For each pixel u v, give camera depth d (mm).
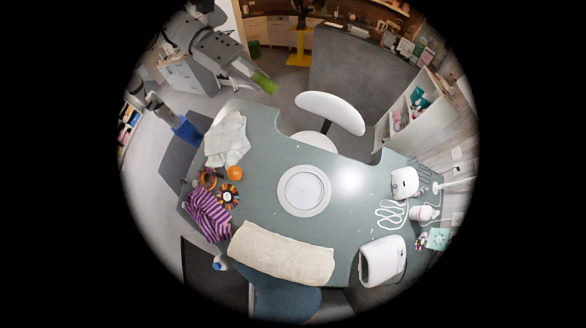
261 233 360
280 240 356
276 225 385
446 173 428
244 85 1657
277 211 405
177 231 854
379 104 1154
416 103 676
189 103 1626
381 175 459
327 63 997
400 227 356
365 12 1210
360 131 561
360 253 324
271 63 1964
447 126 482
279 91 1669
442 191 403
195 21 99
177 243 778
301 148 498
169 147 1293
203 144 492
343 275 292
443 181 427
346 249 344
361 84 1051
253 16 1464
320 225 388
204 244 643
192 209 356
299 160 480
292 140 510
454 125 410
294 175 473
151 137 1353
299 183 458
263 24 1646
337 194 432
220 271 529
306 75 1825
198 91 1500
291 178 457
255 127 529
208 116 1506
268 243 318
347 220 393
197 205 360
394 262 223
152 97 336
